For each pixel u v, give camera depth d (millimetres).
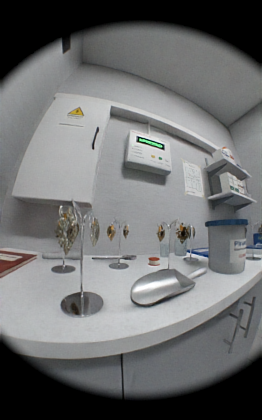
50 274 238
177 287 227
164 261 468
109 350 86
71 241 131
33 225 434
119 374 98
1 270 156
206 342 166
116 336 97
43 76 361
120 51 634
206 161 942
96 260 437
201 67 720
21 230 407
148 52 647
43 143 396
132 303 172
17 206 414
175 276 255
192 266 381
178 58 677
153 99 886
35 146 381
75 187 426
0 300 91
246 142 1204
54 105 432
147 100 851
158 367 122
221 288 199
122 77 819
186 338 152
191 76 852
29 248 410
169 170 676
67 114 453
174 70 817
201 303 159
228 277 248
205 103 1170
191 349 151
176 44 537
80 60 636
